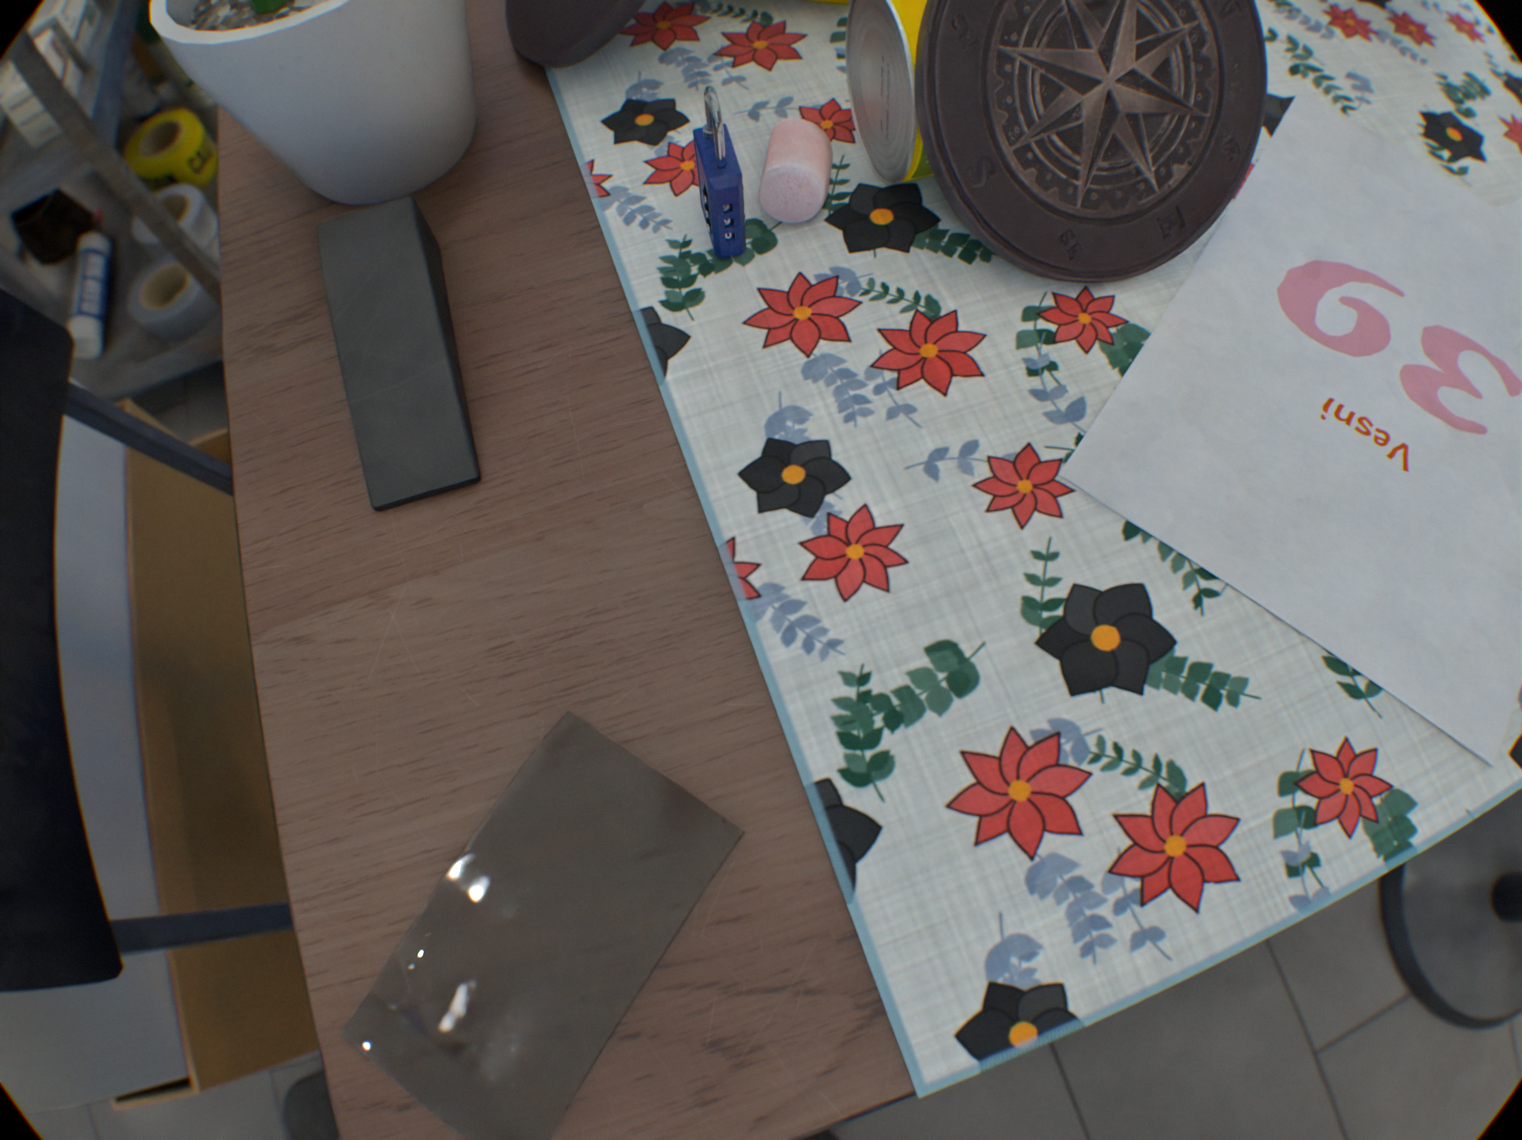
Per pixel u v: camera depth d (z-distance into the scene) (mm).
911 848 240
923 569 272
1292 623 260
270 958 656
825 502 281
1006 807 244
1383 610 261
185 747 647
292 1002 662
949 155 275
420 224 299
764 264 319
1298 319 303
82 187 1186
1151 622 263
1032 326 305
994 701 255
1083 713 253
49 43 706
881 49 286
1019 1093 855
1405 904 882
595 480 288
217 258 1106
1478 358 296
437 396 287
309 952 233
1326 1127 819
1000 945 230
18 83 673
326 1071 222
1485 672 251
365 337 289
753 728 255
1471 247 317
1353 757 245
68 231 1106
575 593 273
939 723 253
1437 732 247
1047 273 299
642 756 253
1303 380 294
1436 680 252
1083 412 292
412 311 291
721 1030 225
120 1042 462
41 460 421
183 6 267
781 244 322
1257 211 323
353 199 333
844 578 271
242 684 770
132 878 539
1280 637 260
